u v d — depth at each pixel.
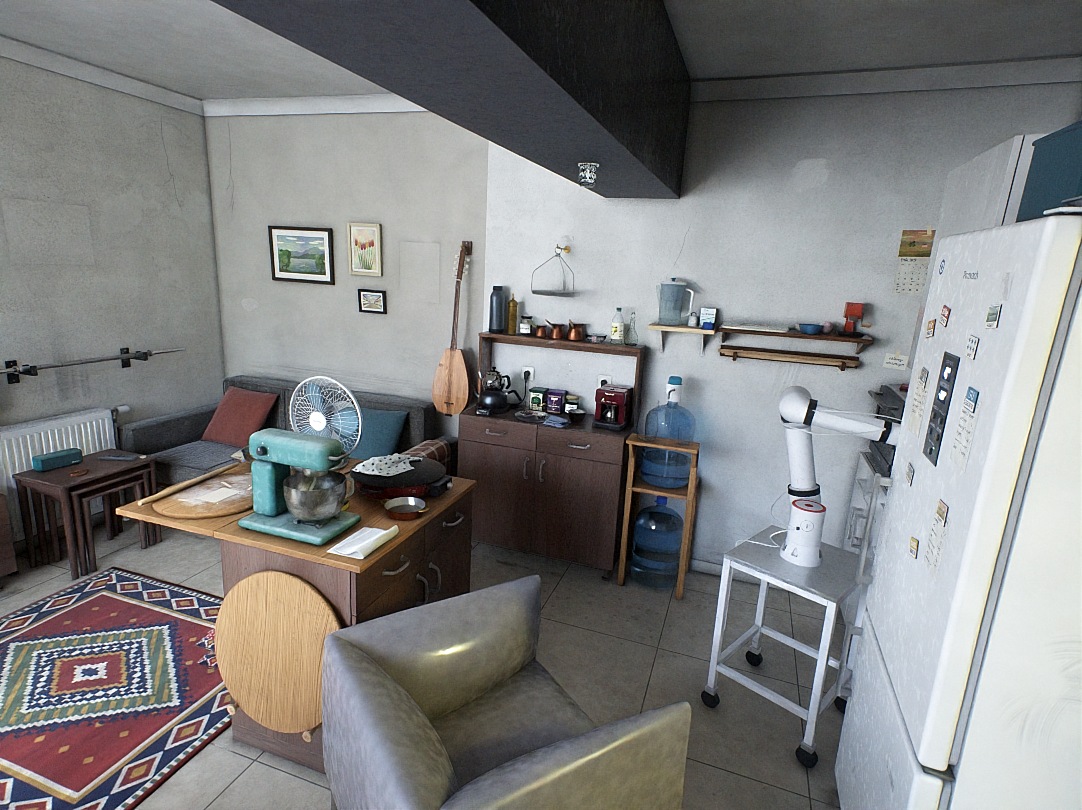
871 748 1.660
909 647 1.448
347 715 1.421
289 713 1.929
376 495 2.274
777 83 2.875
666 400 3.405
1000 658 1.208
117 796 1.943
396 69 1.211
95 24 2.717
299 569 1.903
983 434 1.182
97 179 3.504
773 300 3.110
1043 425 1.112
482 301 3.668
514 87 1.287
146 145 3.744
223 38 2.770
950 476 1.325
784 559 2.286
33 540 3.220
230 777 2.029
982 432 1.188
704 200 3.125
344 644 1.585
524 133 1.741
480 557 3.563
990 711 1.235
